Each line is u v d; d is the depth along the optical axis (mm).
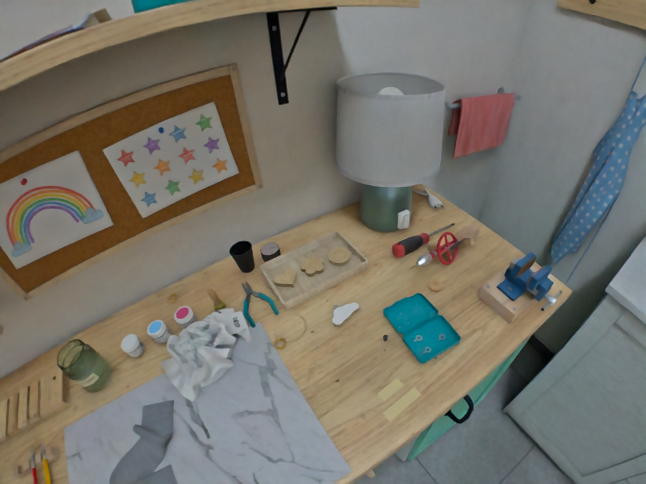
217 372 479
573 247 898
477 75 790
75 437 387
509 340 543
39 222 373
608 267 919
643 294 555
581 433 828
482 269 663
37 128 305
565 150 872
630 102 602
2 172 294
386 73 599
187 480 372
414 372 503
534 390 937
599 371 696
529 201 1086
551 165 940
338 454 414
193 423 430
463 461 1059
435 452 1085
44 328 477
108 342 518
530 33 754
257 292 601
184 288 616
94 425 406
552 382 852
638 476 666
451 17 612
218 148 520
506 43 762
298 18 450
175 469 380
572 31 654
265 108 534
